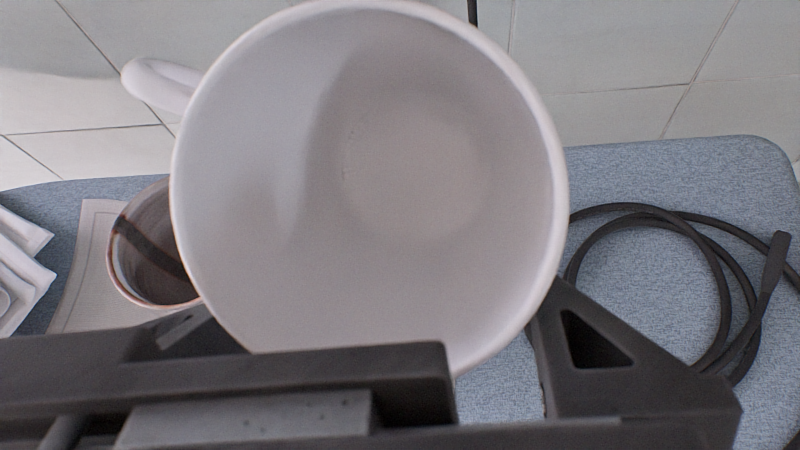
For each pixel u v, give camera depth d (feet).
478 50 0.390
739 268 1.274
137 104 1.616
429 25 0.400
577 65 1.497
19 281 1.265
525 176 0.529
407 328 0.518
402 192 0.689
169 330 0.439
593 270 1.327
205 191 0.448
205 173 0.445
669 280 1.300
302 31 0.416
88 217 1.520
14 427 0.350
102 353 0.340
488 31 1.378
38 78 1.510
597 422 0.284
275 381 0.302
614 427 0.252
